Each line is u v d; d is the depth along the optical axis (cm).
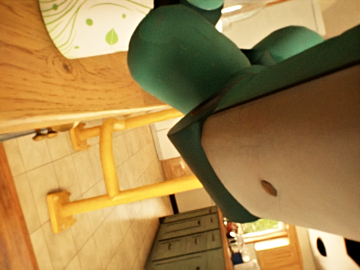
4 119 14.5
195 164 5.1
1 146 158.0
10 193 157.0
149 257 370.2
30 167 179.0
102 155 194.0
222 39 7.2
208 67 6.9
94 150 281.6
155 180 514.8
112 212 289.6
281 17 259.4
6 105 14.9
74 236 210.1
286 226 652.9
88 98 26.0
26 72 17.3
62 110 20.7
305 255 657.7
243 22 261.8
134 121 243.7
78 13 20.4
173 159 596.1
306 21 258.4
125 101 38.3
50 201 186.6
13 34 16.9
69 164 227.4
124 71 41.6
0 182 151.7
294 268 628.7
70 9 20.4
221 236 361.5
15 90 15.9
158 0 10.4
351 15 284.3
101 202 191.3
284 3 258.2
